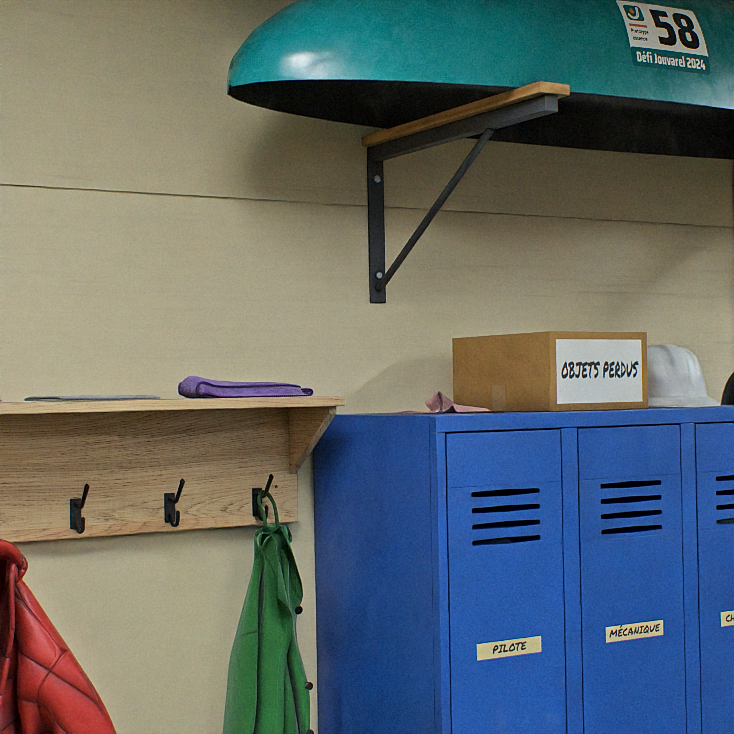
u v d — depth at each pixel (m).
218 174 2.935
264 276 2.985
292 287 3.018
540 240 3.360
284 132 3.016
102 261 2.803
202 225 2.914
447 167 3.228
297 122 3.032
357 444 2.860
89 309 2.787
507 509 2.948
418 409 3.176
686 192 3.602
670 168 3.576
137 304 2.838
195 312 2.903
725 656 2.978
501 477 2.690
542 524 2.738
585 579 2.790
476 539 2.658
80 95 2.786
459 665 2.633
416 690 2.683
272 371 2.990
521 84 2.623
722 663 2.973
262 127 2.989
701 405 3.084
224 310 2.936
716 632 2.966
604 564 2.815
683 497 2.926
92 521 2.730
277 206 3.004
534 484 2.730
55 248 2.754
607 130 3.346
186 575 2.882
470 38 2.595
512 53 2.622
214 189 2.930
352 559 2.882
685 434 2.932
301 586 2.881
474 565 2.655
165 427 2.810
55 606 2.741
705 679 2.948
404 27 2.563
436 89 3.085
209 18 2.931
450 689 2.625
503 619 2.687
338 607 2.933
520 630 2.706
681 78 2.799
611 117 3.349
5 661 2.511
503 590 2.688
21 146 2.723
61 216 2.761
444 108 3.104
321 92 2.889
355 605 2.874
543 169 3.369
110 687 2.794
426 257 3.194
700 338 3.617
